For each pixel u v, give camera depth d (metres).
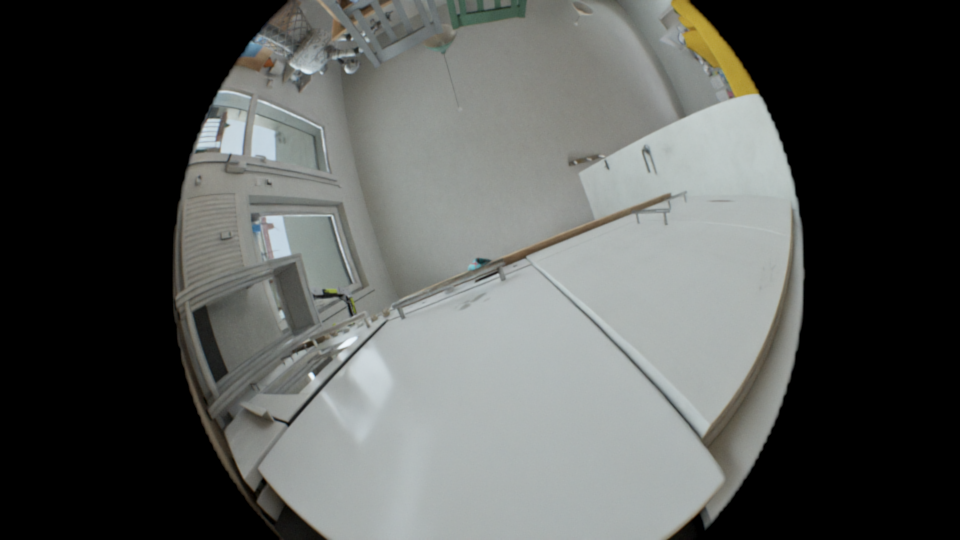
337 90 1.868
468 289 0.649
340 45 1.485
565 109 2.176
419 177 2.418
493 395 0.186
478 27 1.835
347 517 0.063
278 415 0.197
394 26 1.735
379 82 2.047
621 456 0.078
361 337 0.559
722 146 0.301
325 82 1.534
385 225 2.553
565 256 0.526
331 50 0.542
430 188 2.452
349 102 2.094
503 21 1.791
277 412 0.207
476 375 0.229
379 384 0.274
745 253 0.117
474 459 0.121
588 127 2.221
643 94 1.979
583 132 2.243
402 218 2.535
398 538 0.056
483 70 2.059
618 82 1.981
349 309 1.249
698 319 0.119
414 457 0.132
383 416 0.196
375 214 2.518
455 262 2.658
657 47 1.475
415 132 2.276
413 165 2.381
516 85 2.114
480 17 0.505
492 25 1.821
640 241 0.376
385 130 2.252
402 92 2.119
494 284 0.584
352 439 0.160
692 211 0.378
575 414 0.127
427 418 0.180
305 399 0.254
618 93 2.036
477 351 0.281
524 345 0.250
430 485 0.103
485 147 2.334
